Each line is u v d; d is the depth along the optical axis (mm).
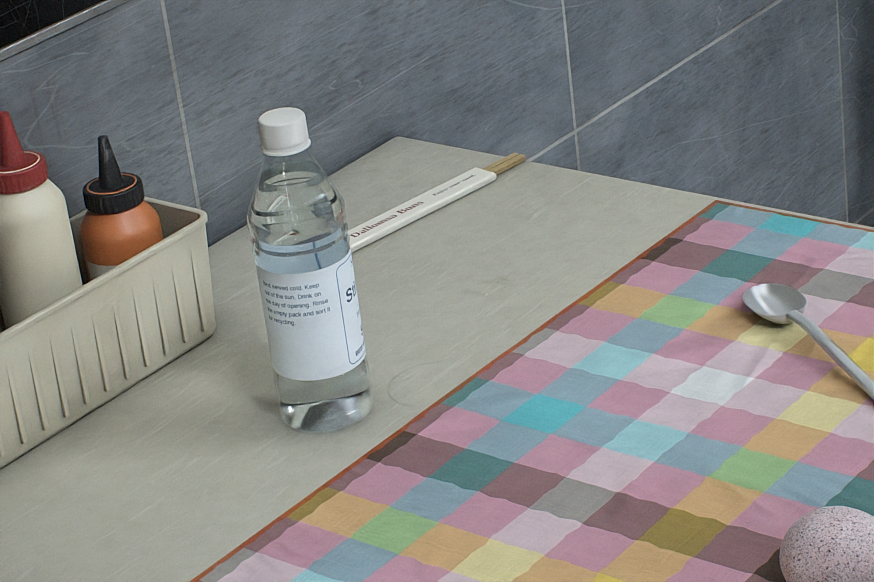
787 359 1614
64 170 1764
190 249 1703
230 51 1882
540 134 2239
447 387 1636
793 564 1321
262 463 1572
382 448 1569
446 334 1708
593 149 2314
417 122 2087
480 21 2133
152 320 1688
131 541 1502
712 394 1583
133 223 1685
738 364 1616
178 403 1661
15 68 1707
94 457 1606
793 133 2620
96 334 1644
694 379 1604
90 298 1632
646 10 2343
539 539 1446
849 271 1722
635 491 1483
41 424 1621
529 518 1469
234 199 1918
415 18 2058
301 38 1946
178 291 1701
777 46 2557
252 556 1467
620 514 1461
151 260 1673
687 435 1537
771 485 1471
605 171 2338
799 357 1614
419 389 1638
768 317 1646
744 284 1722
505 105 2186
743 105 2524
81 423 1651
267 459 1576
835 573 1303
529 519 1468
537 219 1868
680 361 1629
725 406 1566
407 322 1733
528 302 1739
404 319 1738
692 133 2453
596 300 1727
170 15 1821
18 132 1721
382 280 1801
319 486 1536
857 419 1531
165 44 1823
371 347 1704
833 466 1483
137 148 1820
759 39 2525
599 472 1508
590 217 1860
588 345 1666
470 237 1852
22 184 1602
